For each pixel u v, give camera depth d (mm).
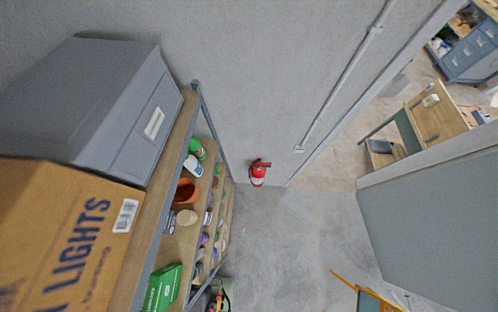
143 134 408
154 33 497
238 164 1520
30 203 212
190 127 559
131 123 370
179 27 475
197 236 748
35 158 272
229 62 562
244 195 2112
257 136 1009
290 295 1643
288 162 1353
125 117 352
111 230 336
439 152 1195
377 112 2692
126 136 361
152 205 427
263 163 1188
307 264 1759
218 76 621
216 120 893
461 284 1050
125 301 339
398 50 474
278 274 1724
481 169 944
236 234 1906
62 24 500
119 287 350
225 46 513
